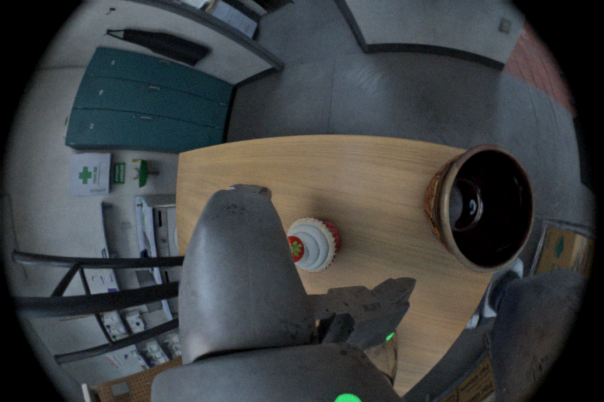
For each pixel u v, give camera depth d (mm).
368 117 970
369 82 921
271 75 1402
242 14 1140
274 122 1411
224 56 1044
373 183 191
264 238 51
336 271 225
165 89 1011
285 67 1300
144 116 949
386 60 812
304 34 1138
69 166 559
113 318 945
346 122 1060
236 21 1147
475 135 581
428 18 325
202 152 421
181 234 563
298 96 1252
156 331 257
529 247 352
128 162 1187
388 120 900
